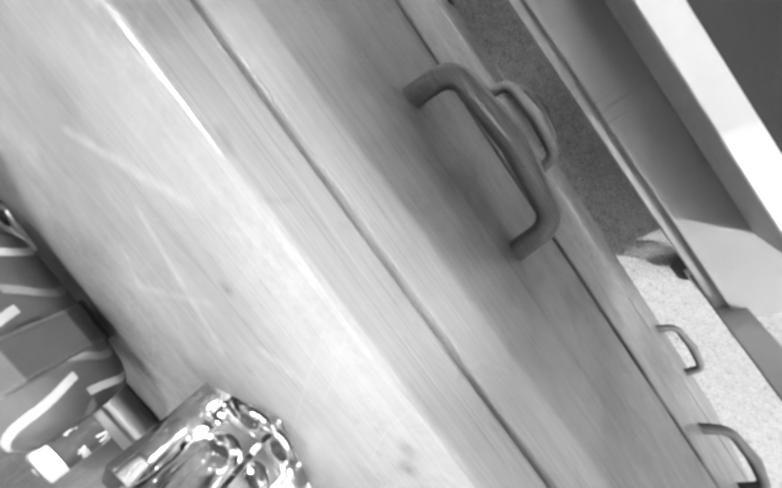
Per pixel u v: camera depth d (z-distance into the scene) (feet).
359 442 0.288
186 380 0.467
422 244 0.348
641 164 1.424
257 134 0.235
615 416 0.559
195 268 0.291
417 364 0.247
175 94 0.202
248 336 0.301
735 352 2.189
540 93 2.068
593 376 0.572
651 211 1.519
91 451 0.901
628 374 0.777
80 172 0.319
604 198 2.156
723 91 0.991
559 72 1.453
